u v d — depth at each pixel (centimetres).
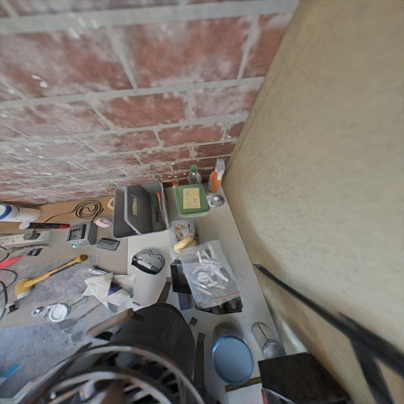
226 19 14.6
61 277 48.5
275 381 22.0
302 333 27.0
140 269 45.9
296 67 15.7
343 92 12.1
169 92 21.3
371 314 14.0
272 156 23.5
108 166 39.7
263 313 40.9
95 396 13.5
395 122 9.6
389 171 10.5
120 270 49.2
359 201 12.8
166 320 26.8
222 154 42.0
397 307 11.9
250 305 42.0
